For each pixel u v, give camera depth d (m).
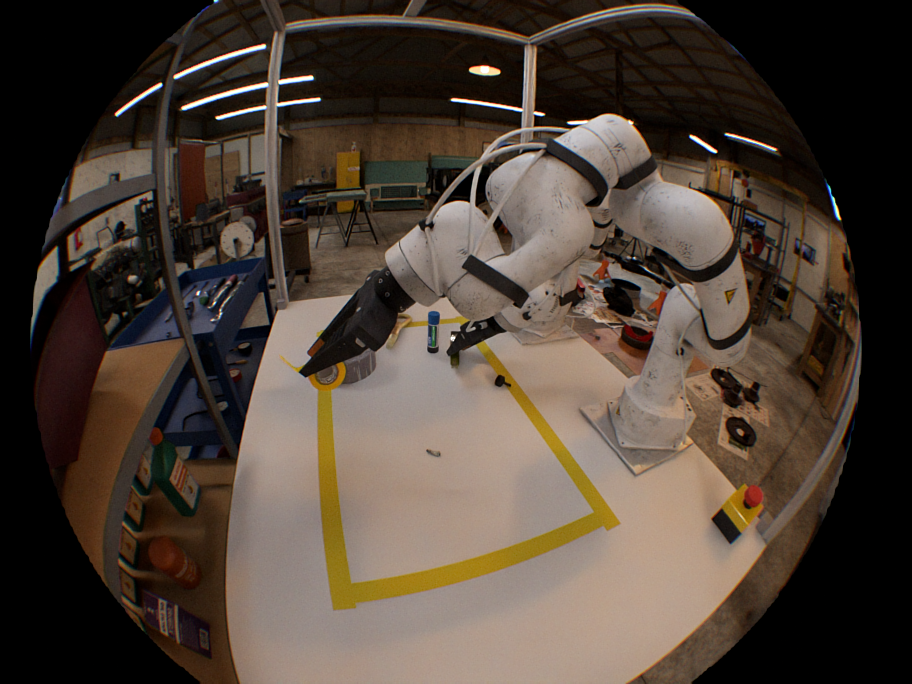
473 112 7.883
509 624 0.276
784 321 3.763
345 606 0.285
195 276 1.275
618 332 2.754
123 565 0.354
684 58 3.036
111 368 0.465
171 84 0.301
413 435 0.544
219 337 0.797
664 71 3.023
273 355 0.725
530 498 0.439
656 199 0.272
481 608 0.296
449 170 5.028
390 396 0.628
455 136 8.041
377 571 0.333
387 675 0.213
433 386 0.662
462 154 8.374
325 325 0.863
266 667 0.184
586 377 0.706
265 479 0.431
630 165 0.279
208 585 0.452
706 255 0.241
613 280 3.863
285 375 0.662
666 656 0.553
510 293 0.299
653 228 0.285
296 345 0.769
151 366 0.493
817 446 1.233
